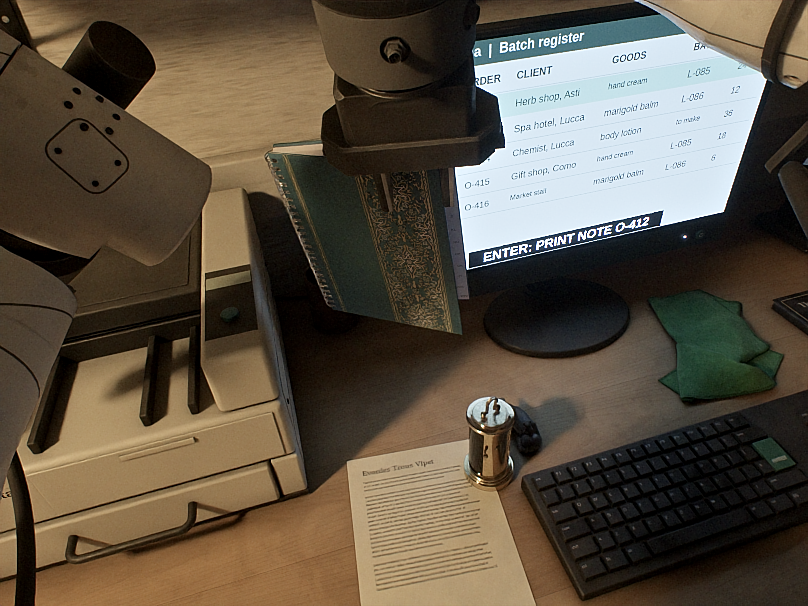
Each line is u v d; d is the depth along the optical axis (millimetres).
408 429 714
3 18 648
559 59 617
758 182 1158
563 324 825
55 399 570
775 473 610
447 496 633
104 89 282
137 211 266
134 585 577
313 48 768
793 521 570
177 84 746
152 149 269
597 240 792
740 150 769
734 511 576
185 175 279
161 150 273
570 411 720
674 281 922
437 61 290
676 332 807
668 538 558
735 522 567
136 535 596
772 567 548
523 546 582
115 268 641
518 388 758
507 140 658
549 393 747
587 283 911
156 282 612
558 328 821
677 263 962
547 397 741
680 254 982
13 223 263
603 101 664
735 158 775
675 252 988
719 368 725
